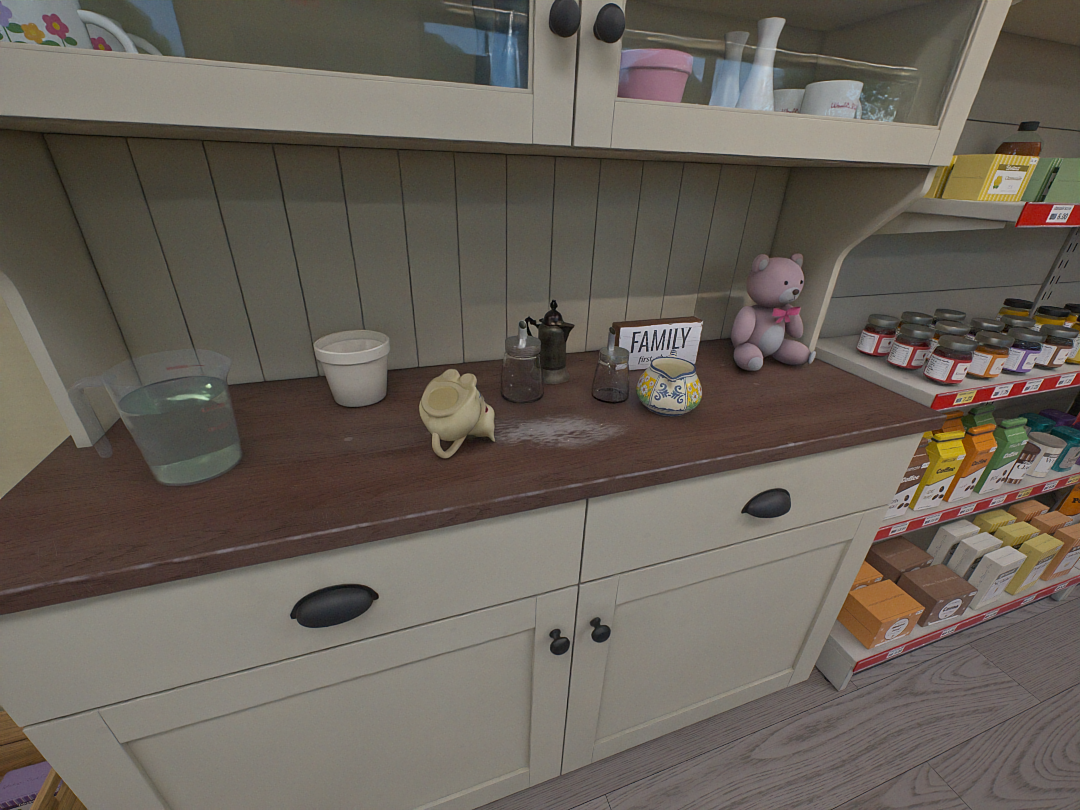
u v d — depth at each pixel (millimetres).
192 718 592
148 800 629
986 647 1381
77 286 668
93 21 459
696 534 766
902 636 1244
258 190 737
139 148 670
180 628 528
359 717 706
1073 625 1461
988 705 1227
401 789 827
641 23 810
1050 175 896
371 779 785
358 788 784
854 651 1203
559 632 756
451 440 632
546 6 490
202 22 636
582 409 808
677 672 967
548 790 1028
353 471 624
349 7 678
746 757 1099
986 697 1246
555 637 747
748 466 714
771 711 1196
